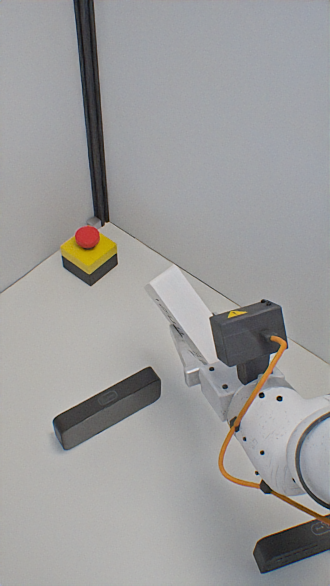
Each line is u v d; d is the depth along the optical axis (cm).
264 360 65.2
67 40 90.8
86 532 84.7
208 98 84.6
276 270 96.4
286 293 98.1
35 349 102.4
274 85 76.2
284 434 58.7
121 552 83.2
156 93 90.8
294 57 72.1
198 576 81.5
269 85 76.7
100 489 88.3
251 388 64.9
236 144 86.3
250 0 71.5
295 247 90.6
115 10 86.4
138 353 102.2
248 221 94.0
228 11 74.3
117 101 97.6
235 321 62.8
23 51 85.7
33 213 105.0
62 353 102.0
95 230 107.9
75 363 100.9
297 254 91.2
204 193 96.9
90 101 98.7
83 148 106.2
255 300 104.6
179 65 84.6
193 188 97.9
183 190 99.9
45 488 88.3
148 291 84.6
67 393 97.5
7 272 107.8
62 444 89.6
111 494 87.9
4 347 102.5
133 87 93.3
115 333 104.6
